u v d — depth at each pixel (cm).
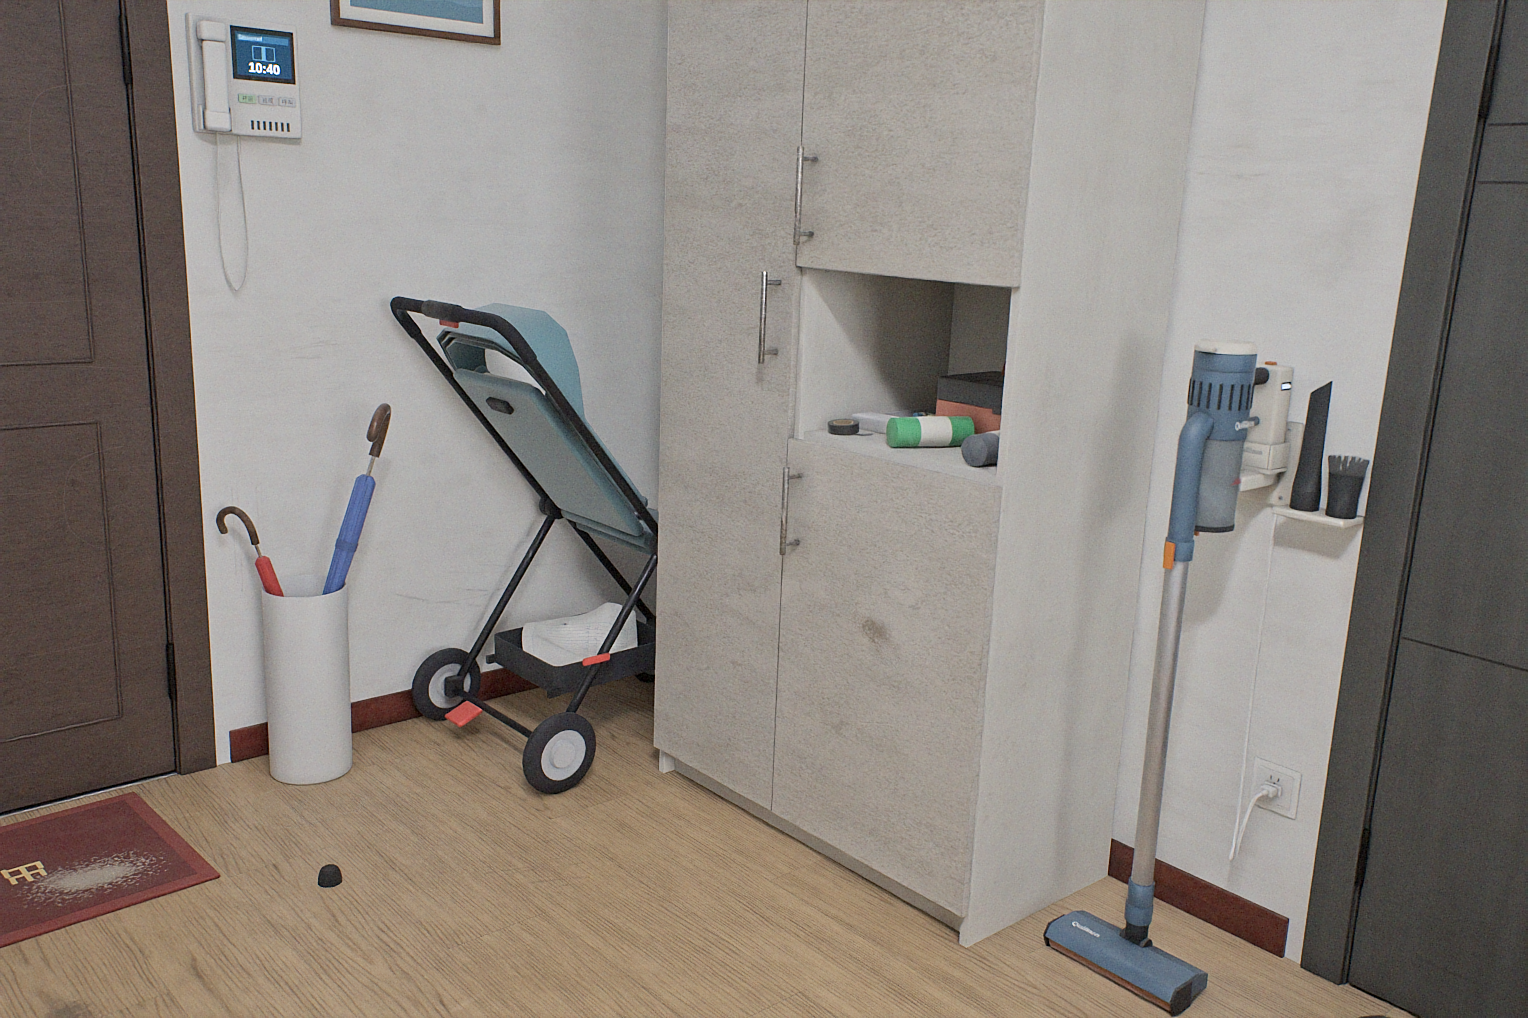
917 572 228.3
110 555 270.1
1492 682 203.5
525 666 302.9
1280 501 224.1
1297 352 219.7
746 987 219.2
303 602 276.1
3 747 264.8
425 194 298.7
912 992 219.8
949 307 270.4
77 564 266.7
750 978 221.8
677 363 272.1
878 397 262.0
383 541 309.0
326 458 295.9
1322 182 213.3
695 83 256.7
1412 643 211.7
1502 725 203.3
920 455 231.1
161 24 256.1
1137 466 238.4
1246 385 207.1
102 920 232.6
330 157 283.1
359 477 282.5
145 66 255.7
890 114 220.1
